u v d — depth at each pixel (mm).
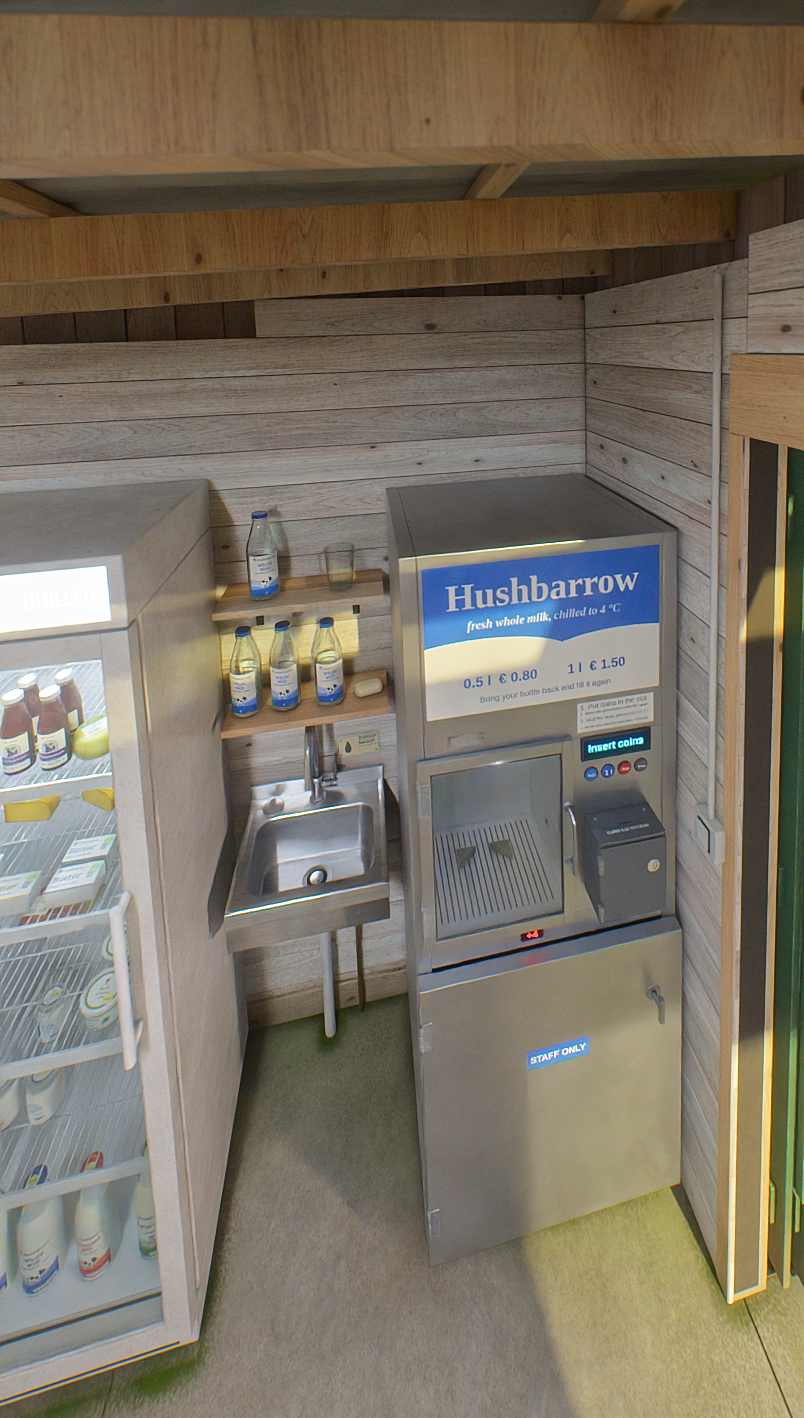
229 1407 1195
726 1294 1305
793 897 1218
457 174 1055
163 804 1204
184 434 1666
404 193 1180
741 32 521
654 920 1380
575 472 1910
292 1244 1409
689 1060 1426
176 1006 1224
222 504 1704
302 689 1749
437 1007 1252
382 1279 1352
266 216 1037
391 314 1748
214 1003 1489
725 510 1180
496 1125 1308
